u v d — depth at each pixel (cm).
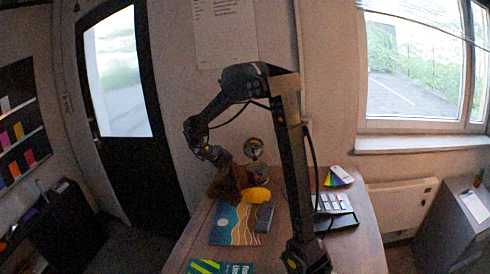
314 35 82.8
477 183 63.4
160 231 171.7
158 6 90.1
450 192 77.2
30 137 102.6
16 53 73.0
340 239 58.9
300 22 81.7
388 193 94.5
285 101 32.5
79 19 102.4
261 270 53.3
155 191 148.1
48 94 123.8
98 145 144.7
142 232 177.4
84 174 170.0
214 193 87.2
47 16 96.8
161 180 141.2
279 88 31.8
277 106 33.4
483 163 71.8
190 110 111.1
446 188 83.2
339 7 74.0
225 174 104.7
